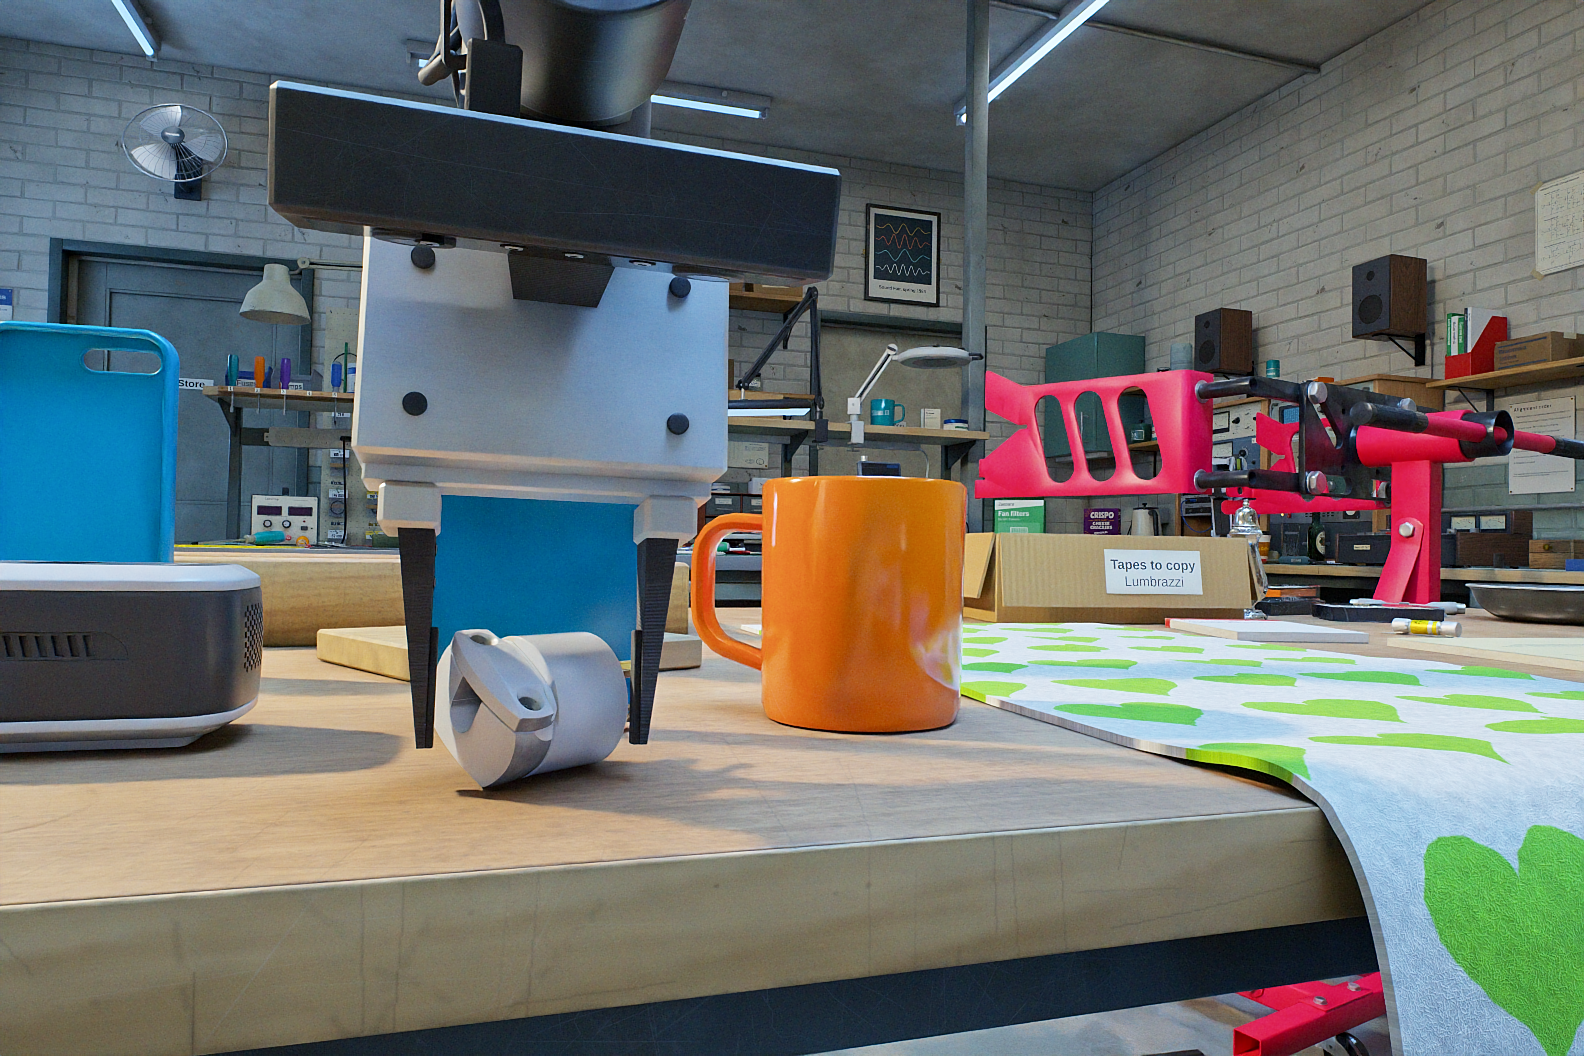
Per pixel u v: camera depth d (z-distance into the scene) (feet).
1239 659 2.019
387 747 1.057
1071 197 18.471
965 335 11.635
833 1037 0.925
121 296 14.100
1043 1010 0.992
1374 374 11.433
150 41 13.192
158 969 0.603
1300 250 13.872
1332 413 6.290
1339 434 6.354
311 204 0.687
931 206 17.609
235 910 0.616
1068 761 1.049
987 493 7.060
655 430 0.913
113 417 1.587
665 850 0.714
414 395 0.847
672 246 0.762
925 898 0.757
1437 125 11.907
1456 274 11.655
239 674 1.047
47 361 1.562
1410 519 6.110
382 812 0.800
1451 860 0.858
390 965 0.643
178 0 12.471
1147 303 17.019
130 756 0.987
